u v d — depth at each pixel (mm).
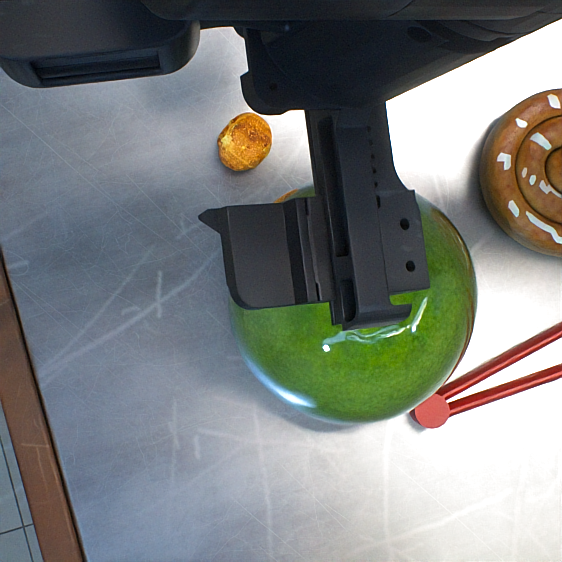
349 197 303
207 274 600
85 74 260
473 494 599
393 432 599
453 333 510
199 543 594
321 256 311
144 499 594
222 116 603
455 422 600
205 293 599
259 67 289
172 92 603
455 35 258
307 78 289
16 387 594
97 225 599
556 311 604
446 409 578
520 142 578
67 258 598
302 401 519
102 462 594
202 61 604
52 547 592
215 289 599
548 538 599
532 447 601
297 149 604
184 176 601
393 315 307
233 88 604
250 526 595
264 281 311
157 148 602
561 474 601
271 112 294
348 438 598
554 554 599
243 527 595
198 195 601
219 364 598
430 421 578
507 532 598
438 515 598
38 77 254
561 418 602
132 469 594
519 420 601
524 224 573
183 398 597
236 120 585
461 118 607
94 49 238
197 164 602
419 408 578
